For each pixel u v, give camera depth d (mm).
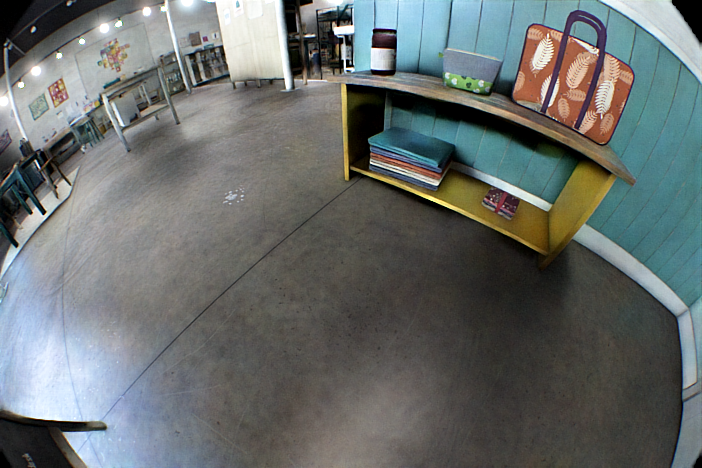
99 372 396
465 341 518
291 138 1351
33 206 1466
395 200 892
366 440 381
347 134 812
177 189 1025
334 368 488
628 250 558
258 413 412
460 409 411
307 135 1372
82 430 206
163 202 954
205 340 519
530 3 322
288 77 2412
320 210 856
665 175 299
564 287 599
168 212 893
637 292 535
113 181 1247
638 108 281
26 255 722
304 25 7428
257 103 2175
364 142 933
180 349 494
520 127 617
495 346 501
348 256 707
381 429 396
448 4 485
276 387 455
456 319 560
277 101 2144
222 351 503
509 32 450
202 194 970
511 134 696
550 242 625
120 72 3414
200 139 1529
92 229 855
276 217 835
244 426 389
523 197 816
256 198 921
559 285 606
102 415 312
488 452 334
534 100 466
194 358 483
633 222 495
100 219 912
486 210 738
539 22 354
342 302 603
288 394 446
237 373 470
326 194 923
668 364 279
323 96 2172
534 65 399
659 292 465
